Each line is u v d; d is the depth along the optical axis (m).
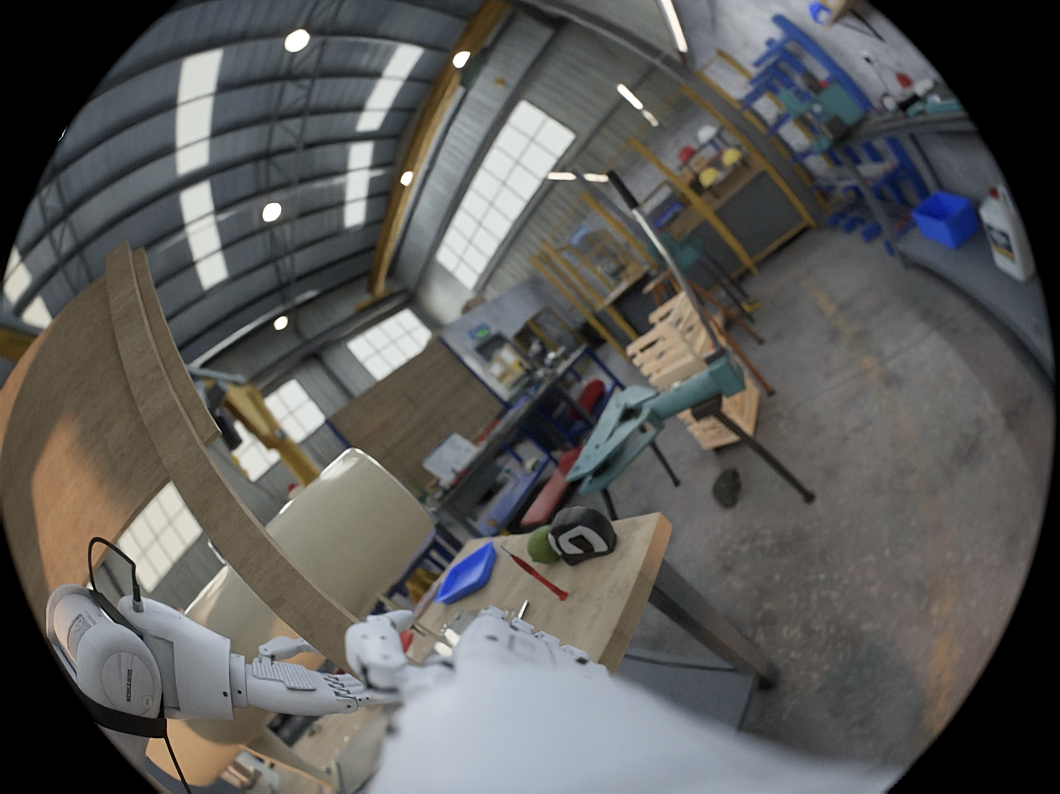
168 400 0.157
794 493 0.896
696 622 0.387
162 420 0.149
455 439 2.671
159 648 0.073
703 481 1.423
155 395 0.150
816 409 1.052
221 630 0.214
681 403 0.894
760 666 0.428
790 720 0.307
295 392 8.246
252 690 0.118
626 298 4.140
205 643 0.114
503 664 0.082
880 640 0.266
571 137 5.618
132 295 0.144
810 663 0.402
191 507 0.146
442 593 0.665
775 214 2.406
